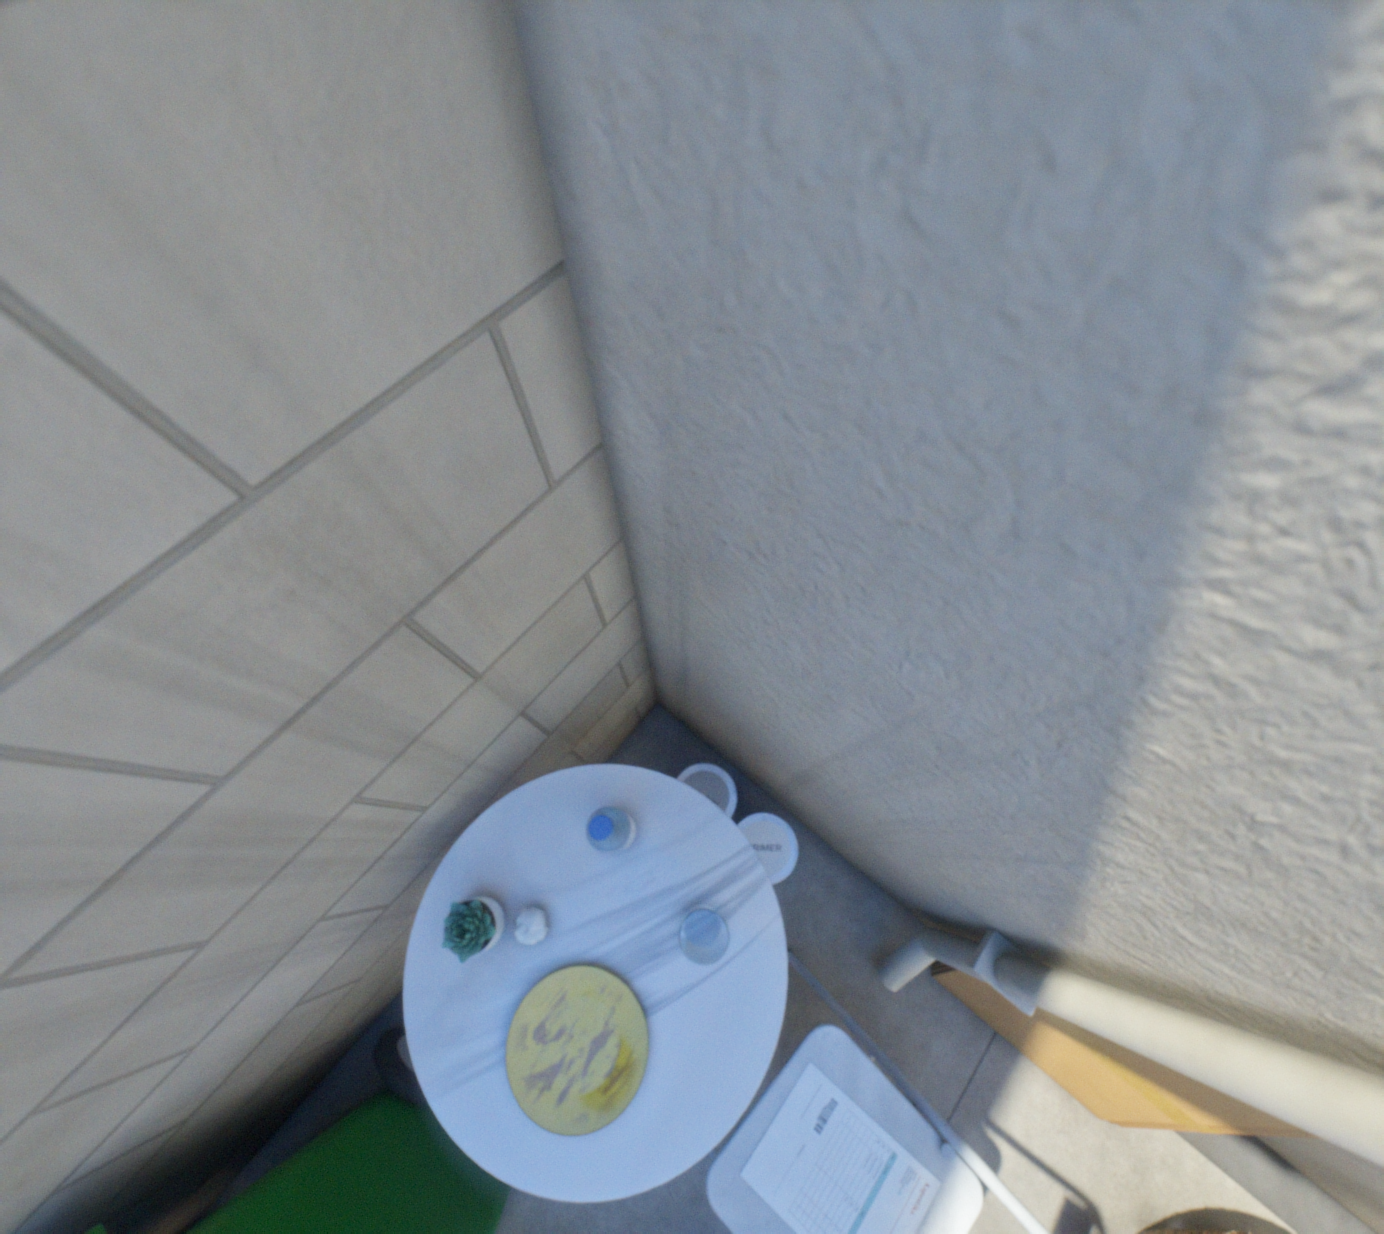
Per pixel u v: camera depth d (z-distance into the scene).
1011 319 0.245
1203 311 0.201
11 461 0.252
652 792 0.956
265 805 0.546
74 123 0.208
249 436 0.324
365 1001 1.255
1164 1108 1.204
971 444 0.305
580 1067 0.809
